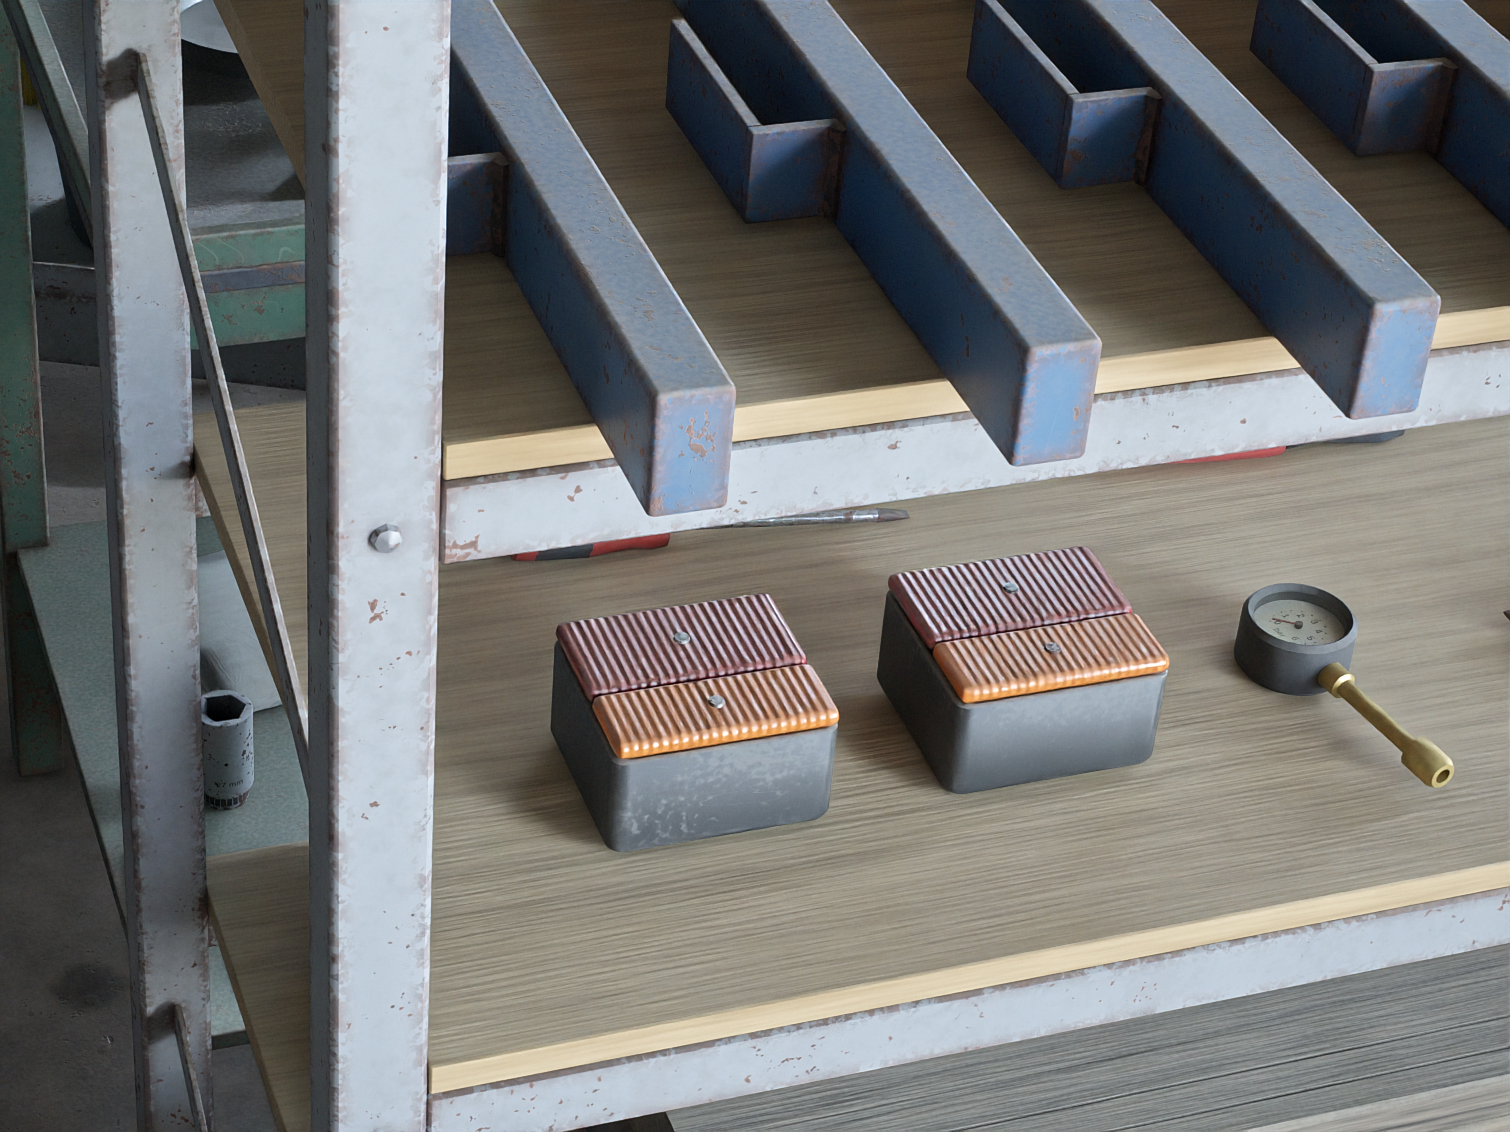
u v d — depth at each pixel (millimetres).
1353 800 1496
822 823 1455
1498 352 1283
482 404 1160
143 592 1694
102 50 1512
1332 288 1189
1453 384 1285
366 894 1244
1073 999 1420
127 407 1627
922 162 1227
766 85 1334
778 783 1427
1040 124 1322
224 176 1811
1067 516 1669
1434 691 1570
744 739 1407
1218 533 1667
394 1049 1296
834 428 1194
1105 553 1645
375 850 1233
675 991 1359
